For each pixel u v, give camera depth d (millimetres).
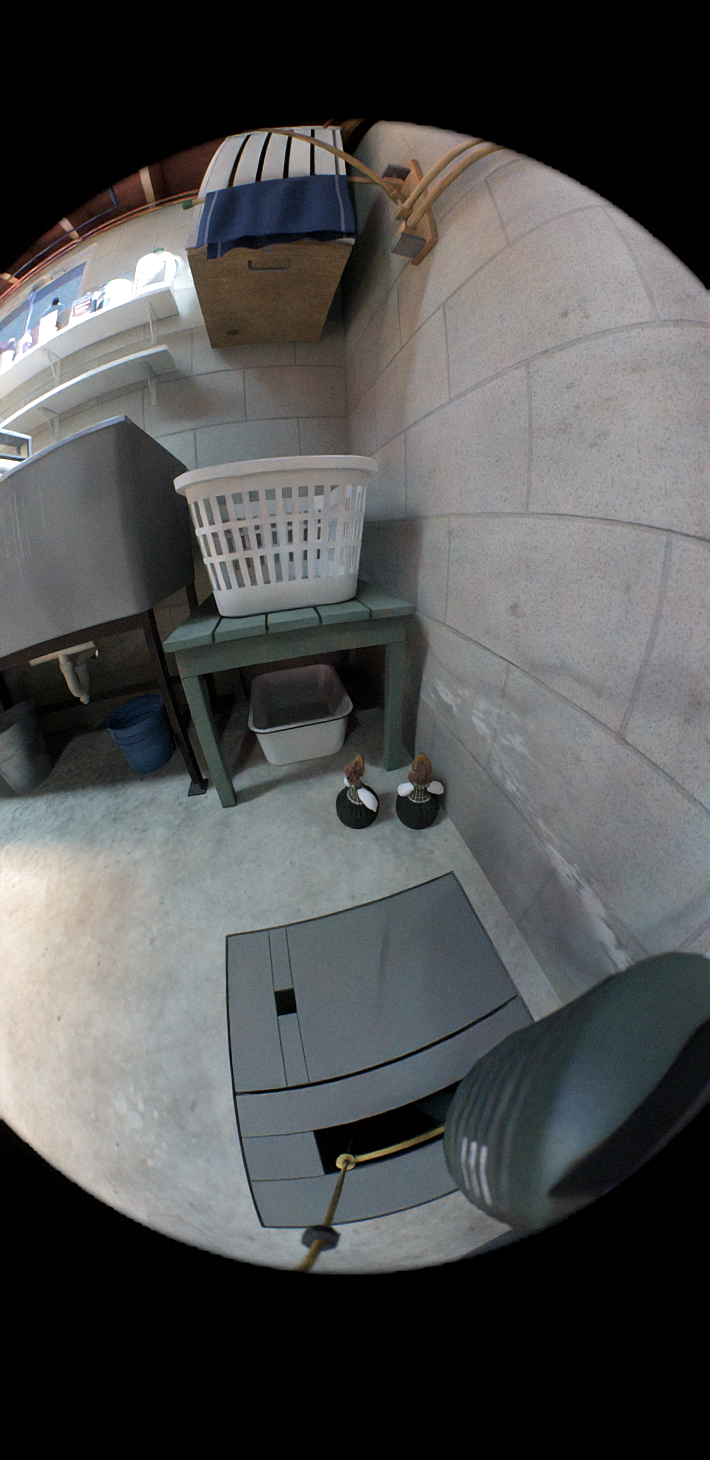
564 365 192
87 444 348
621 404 154
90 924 424
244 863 604
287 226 212
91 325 403
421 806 659
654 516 168
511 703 434
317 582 610
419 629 717
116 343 543
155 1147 120
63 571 435
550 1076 52
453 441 435
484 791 532
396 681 721
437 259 261
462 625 537
